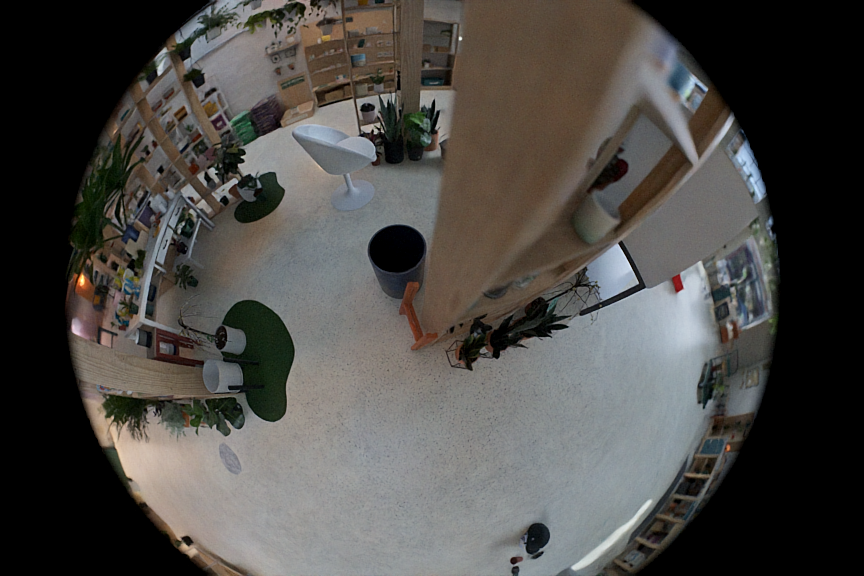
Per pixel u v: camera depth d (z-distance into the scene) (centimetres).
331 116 250.7
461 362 111.6
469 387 121.3
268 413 104.9
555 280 72.3
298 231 159.3
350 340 129.4
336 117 247.5
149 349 54.2
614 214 30.9
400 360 126.4
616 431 100.7
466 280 36.1
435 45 218.1
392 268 147.3
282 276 143.6
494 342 108.6
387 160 189.4
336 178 184.2
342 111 257.6
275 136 236.7
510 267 34.2
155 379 34.4
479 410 115.8
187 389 56.2
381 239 117.5
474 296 35.0
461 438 108.7
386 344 129.7
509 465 99.9
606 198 31.3
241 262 147.1
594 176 35.4
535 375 124.0
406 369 124.5
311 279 143.6
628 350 128.8
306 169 192.0
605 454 93.3
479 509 85.7
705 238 27.2
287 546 49.0
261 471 84.3
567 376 123.0
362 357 125.9
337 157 111.3
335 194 173.5
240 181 152.2
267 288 139.4
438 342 130.6
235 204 175.7
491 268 26.0
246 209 170.8
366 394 117.5
